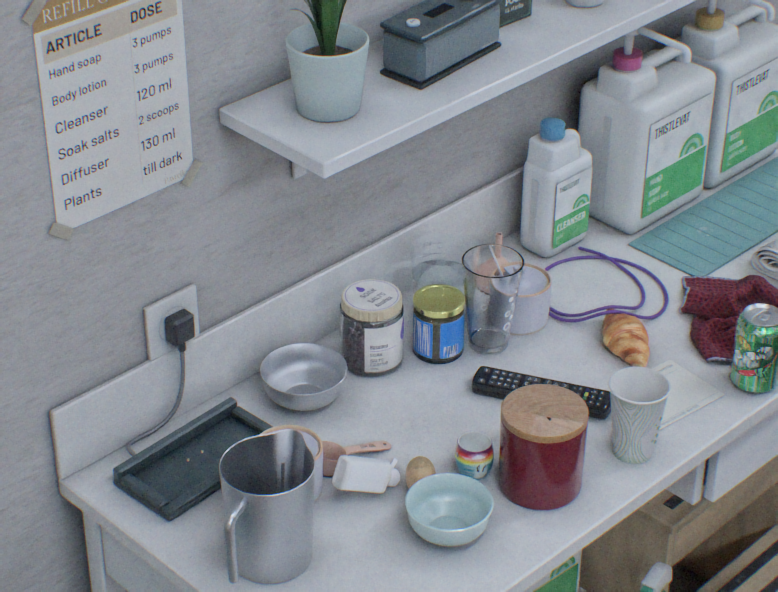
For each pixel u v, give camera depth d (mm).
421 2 2320
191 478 2280
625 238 2783
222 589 2123
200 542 2193
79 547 2387
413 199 2597
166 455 2319
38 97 2026
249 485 2167
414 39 2241
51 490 2303
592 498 2261
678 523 2908
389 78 2301
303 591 2120
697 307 2582
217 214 2314
